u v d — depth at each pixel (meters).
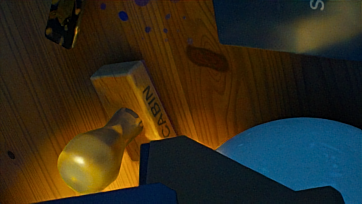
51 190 0.430
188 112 0.328
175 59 0.312
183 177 0.110
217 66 0.302
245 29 0.262
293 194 0.095
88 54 0.339
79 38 0.336
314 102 0.287
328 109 0.285
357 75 0.268
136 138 0.332
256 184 0.104
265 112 0.303
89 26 0.327
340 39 0.244
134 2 0.304
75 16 0.312
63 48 0.346
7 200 0.466
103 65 0.330
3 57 0.375
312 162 0.237
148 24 0.308
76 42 0.320
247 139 0.260
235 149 0.258
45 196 0.438
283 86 0.290
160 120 0.326
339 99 0.279
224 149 0.264
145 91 0.318
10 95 0.393
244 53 0.290
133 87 0.313
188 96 0.321
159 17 0.302
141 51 0.320
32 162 0.422
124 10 0.310
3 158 0.437
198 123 0.329
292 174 0.234
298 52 0.256
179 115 0.332
